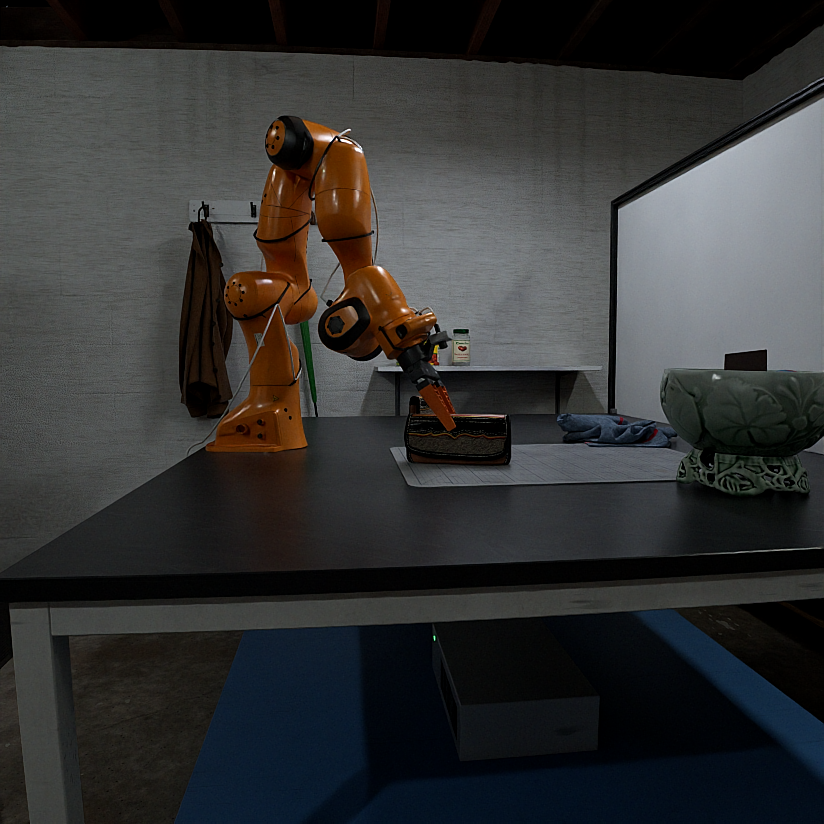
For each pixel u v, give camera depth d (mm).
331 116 2623
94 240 2556
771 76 2618
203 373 2471
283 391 1382
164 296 2605
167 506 843
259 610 593
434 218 2706
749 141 1486
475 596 615
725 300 1604
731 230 1571
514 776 1066
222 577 577
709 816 956
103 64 2503
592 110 2745
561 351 2816
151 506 843
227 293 1307
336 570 588
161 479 1037
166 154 2560
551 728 1122
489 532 713
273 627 596
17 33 2560
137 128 2539
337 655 1524
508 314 2775
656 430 1408
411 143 2669
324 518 780
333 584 588
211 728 1210
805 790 1006
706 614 2312
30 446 2590
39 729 580
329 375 2709
